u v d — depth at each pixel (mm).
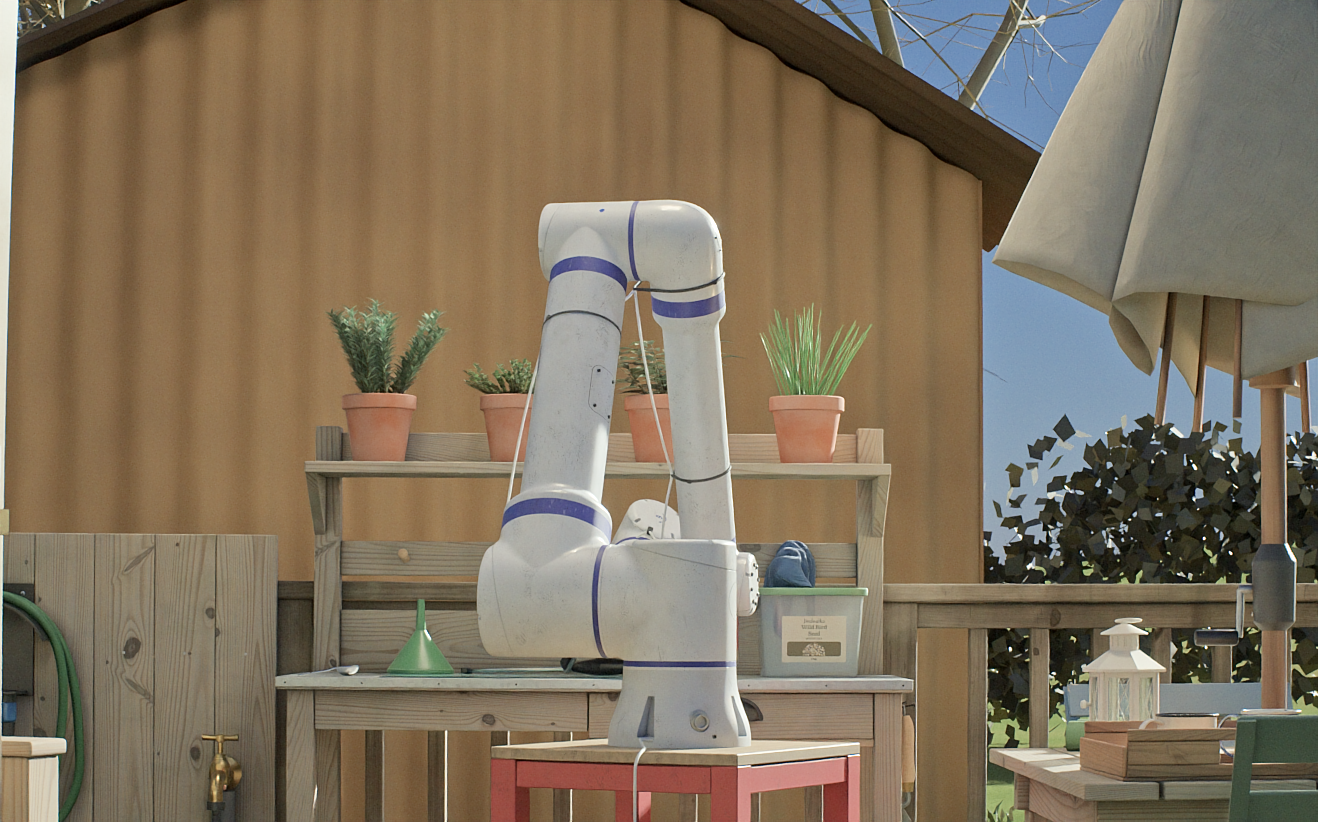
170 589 5001
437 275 6251
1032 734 5046
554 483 4047
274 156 6146
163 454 6046
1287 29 3990
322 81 6189
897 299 6654
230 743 4985
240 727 4987
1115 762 3646
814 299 6556
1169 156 3949
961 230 6700
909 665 5033
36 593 4999
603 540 4029
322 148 6180
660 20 6465
